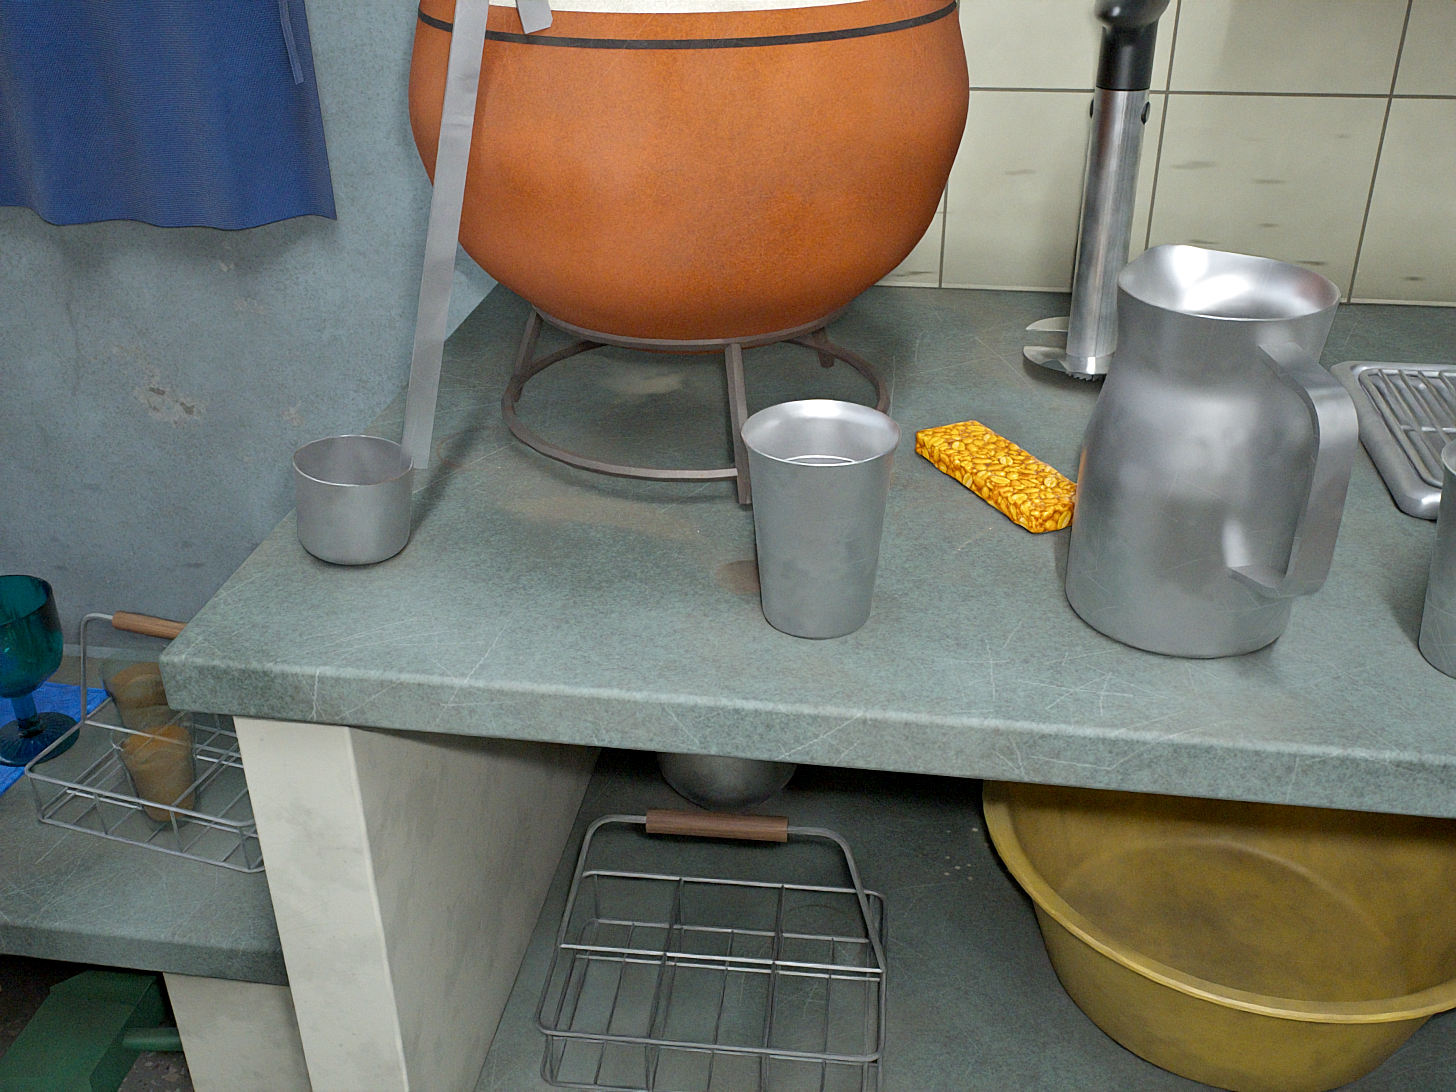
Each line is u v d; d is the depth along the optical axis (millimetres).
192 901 1113
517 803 1003
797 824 1169
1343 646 658
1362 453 839
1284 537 624
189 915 1100
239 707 670
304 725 696
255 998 1141
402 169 1140
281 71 1090
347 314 1208
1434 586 630
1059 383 939
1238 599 631
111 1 1070
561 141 668
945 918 1072
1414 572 717
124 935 1086
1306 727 604
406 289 1188
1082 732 605
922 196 740
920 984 1014
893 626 678
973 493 800
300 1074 1176
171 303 1229
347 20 1090
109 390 1280
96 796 1160
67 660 1418
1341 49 985
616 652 662
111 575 1379
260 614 696
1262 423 599
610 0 646
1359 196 1029
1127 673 641
